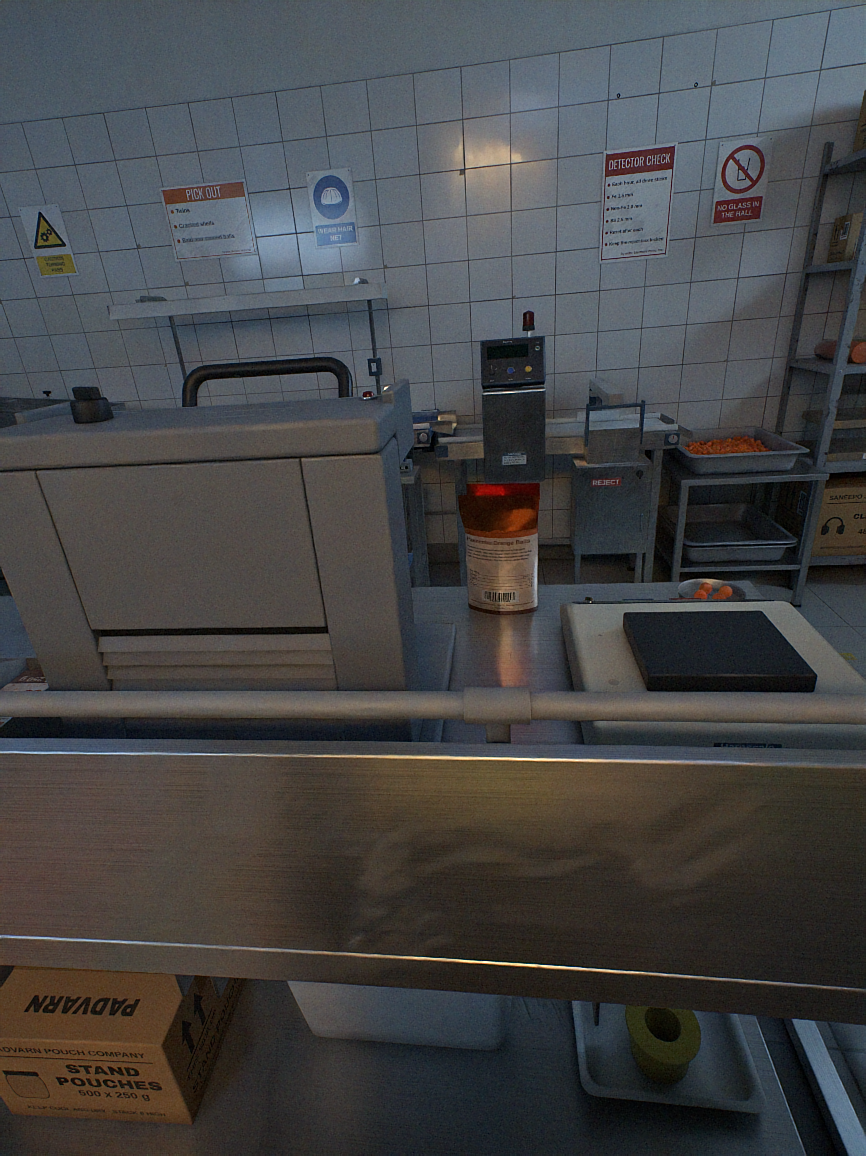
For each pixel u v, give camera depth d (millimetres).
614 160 2564
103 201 2854
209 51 2575
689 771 368
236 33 2539
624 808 386
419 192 2693
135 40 2589
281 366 724
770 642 650
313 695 418
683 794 376
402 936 462
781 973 431
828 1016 444
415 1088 948
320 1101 942
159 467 511
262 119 2648
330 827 422
